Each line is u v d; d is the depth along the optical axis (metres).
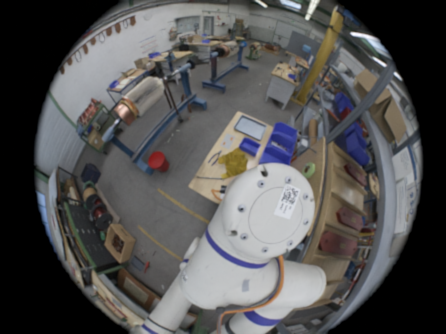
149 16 0.949
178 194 1.651
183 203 1.606
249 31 5.582
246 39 5.847
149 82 1.044
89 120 1.073
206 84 2.545
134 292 0.663
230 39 2.979
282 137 0.974
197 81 2.786
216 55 1.800
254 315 0.075
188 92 1.944
